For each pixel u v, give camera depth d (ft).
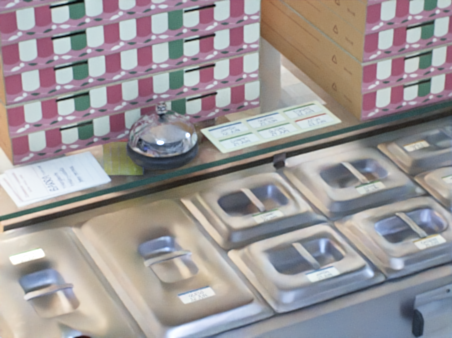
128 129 5.247
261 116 5.410
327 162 6.779
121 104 5.175
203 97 5.364
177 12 5.092
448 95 5.544
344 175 6.785
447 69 5.471
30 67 4.916
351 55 5.319
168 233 6.224
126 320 5.662
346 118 7.271
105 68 5.074
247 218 6.335
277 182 6.613
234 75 5.358
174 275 6.058
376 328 6.000
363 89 5.314
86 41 4.972
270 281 5.907
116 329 5.604
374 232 6.232
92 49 5.000
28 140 5.061
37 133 5.064
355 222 6.308
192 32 5.168
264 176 6.662
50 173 5.023
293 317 5.776
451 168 6.729
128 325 5.629
